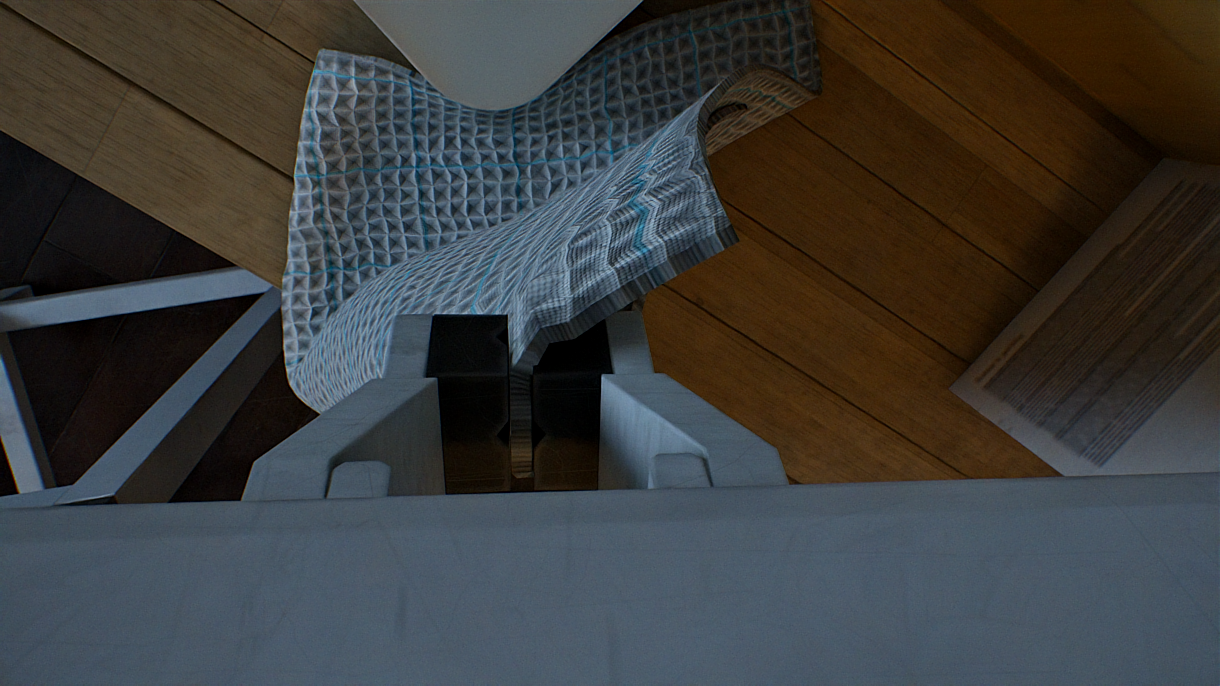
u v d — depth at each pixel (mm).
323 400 381
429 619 79
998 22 443
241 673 74
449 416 125
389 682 74
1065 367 433
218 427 727
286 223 439
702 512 90
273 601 80
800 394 486
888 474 503
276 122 428
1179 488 96
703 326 472
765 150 453
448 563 84
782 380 483
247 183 433
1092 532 90
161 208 432
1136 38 366
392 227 439
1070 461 394
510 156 437
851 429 494
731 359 478
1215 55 338
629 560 85
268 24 417
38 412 1349
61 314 1186
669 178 145
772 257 466
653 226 132
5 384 1201
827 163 457
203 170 430
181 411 677
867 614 81
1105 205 476
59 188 1276
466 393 124
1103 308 438
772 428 490
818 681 75
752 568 84
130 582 81
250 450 1394
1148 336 404
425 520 88
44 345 1326
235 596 80
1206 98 377
